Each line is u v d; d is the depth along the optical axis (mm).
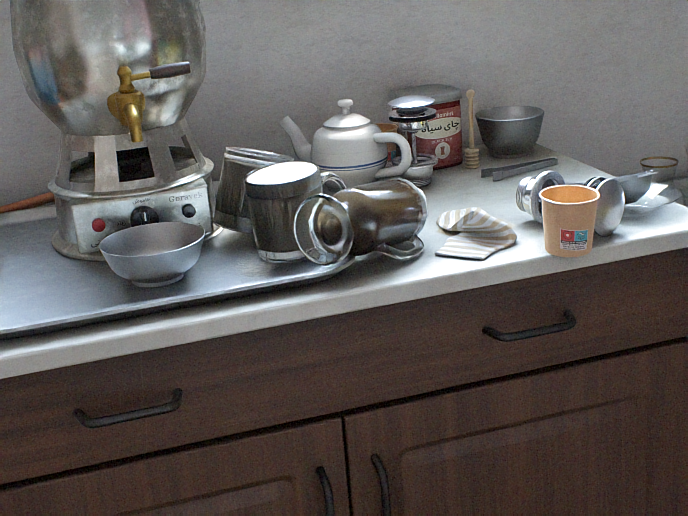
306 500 1106
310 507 1110
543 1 1541
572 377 1161
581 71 1595
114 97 1059
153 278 1042
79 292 1067
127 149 1142
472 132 1414
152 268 1031
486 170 1374
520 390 1145
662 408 1213
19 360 935
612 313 1151
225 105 1446
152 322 980
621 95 1629
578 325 1142
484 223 1100
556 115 1605
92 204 1127
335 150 1323
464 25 1516
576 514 1224
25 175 1394
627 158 1667
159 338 968
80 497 1026
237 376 1037
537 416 1163
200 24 1158
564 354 1148
